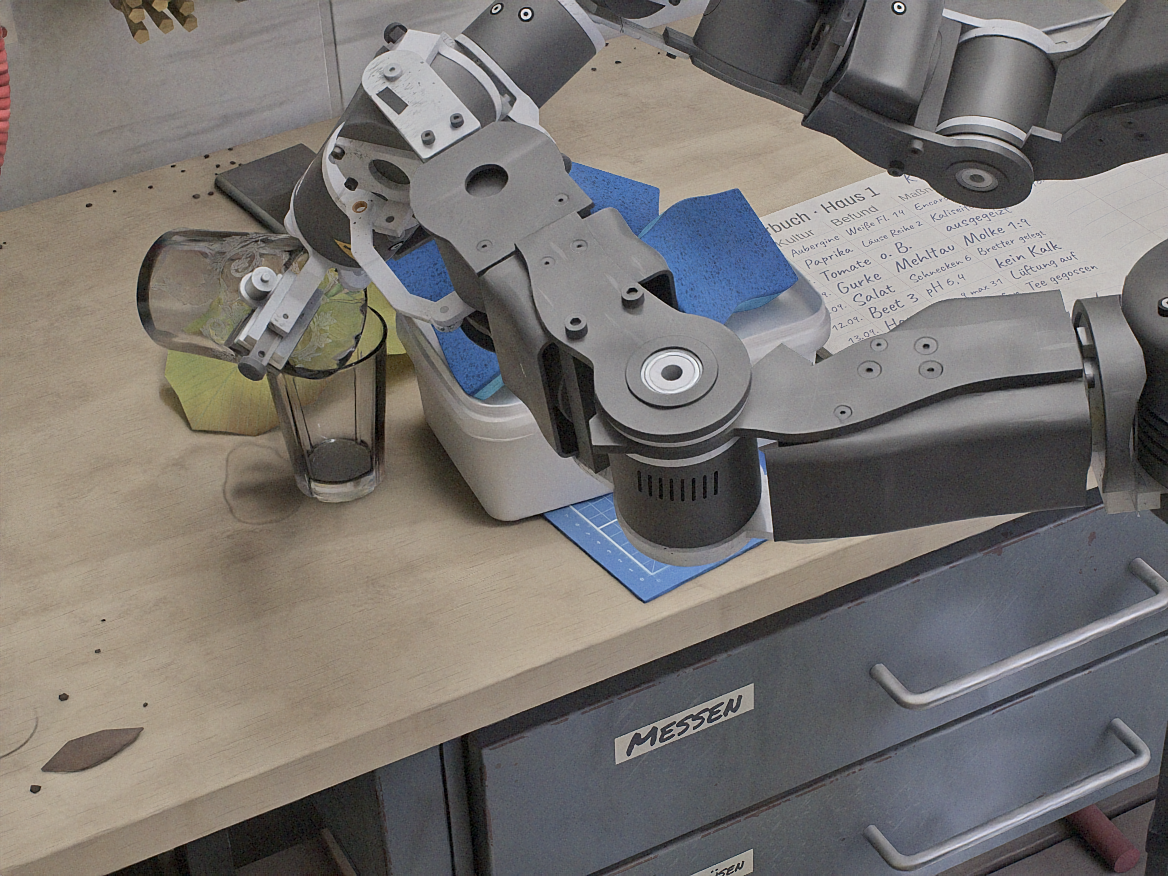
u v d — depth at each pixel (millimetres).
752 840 1420
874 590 1356
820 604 1348
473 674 1227
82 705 1221
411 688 1221
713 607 1274
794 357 874
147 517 1344
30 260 1568
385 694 1218
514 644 1245
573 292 896
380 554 1309
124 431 1411
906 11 1225
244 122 1715
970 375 858
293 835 2130
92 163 1674
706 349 868
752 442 883
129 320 1506
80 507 1353
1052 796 1482
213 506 1349
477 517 1331
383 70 995
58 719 1213
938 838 1512
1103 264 1500
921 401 856
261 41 1687
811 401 860
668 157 1642
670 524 892
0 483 1375
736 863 1424
